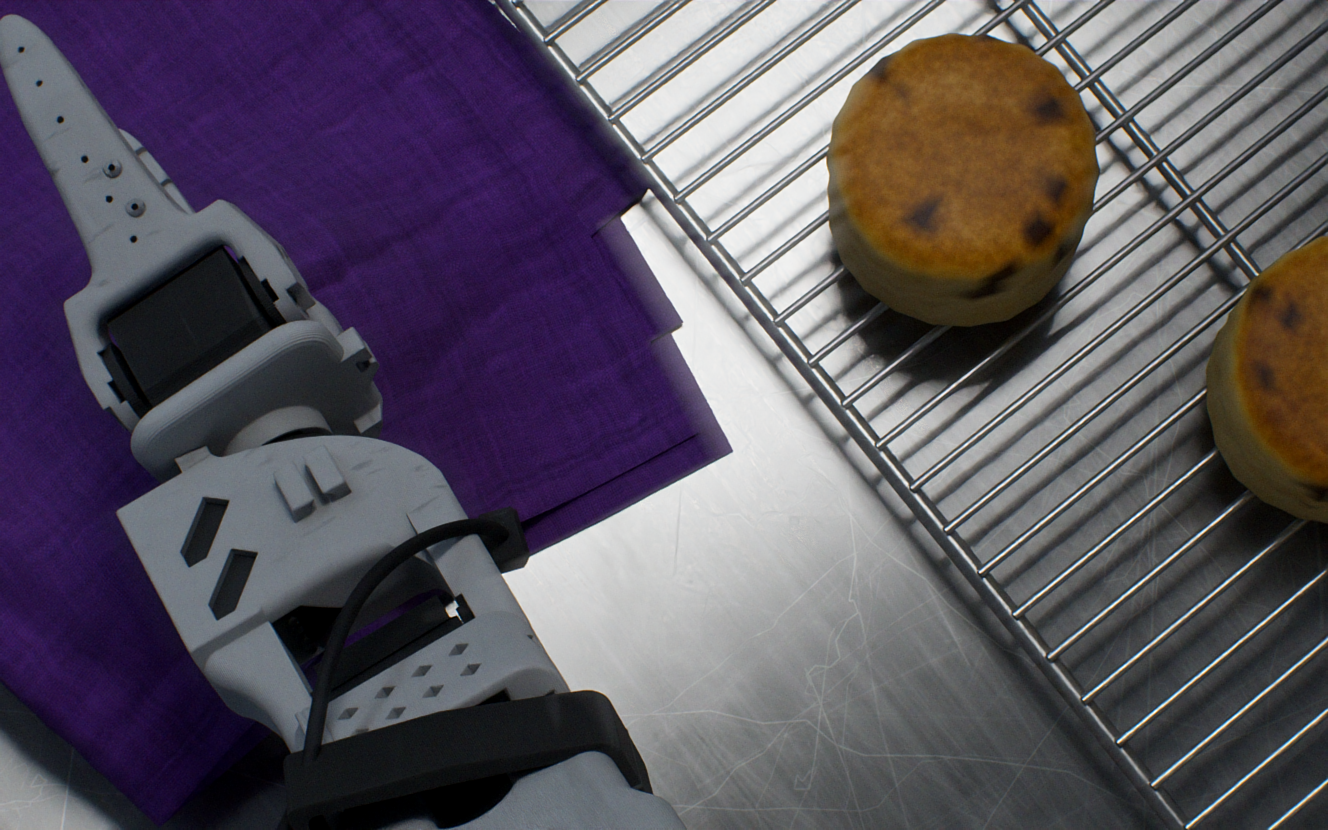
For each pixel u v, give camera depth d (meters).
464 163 0.819
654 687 0.800
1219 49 0.813
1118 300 0.820
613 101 0.832
